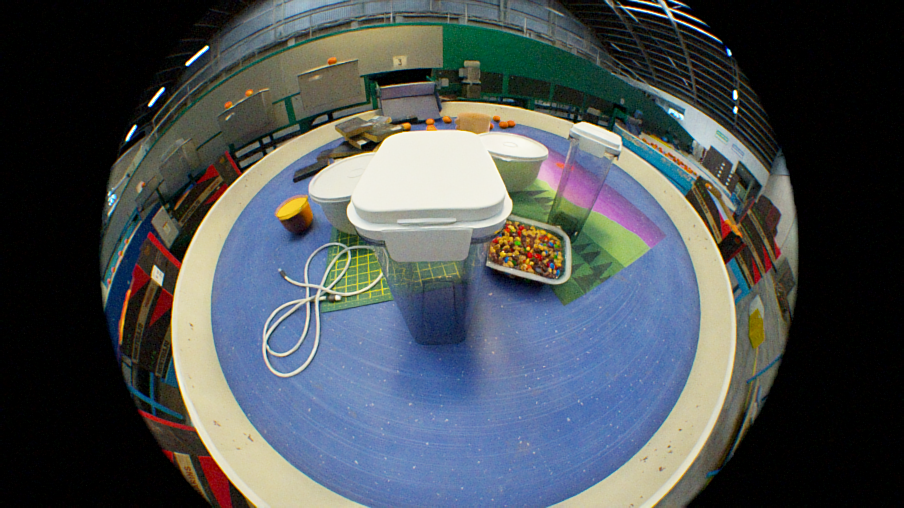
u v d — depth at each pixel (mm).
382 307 381
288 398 243
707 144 7047
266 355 285
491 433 235
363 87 1192
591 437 203
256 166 729
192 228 661
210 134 750
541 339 336
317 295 374
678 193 579
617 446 176
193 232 678
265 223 569
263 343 305
